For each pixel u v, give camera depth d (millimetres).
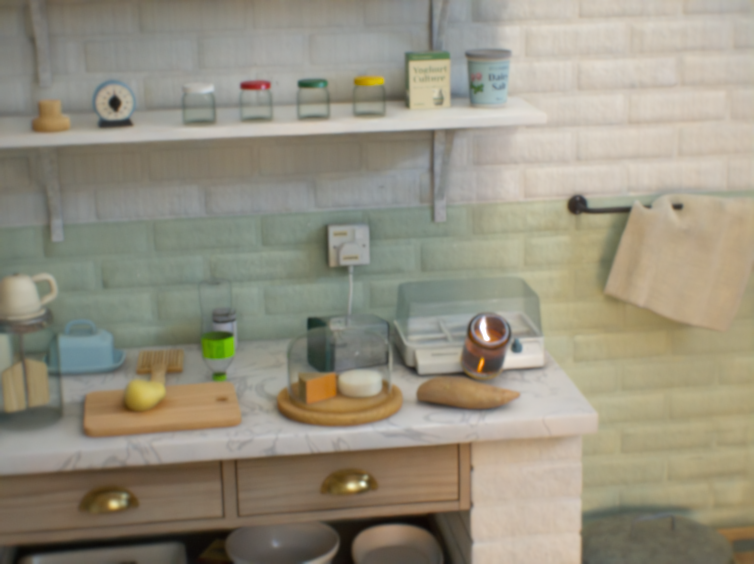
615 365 3311
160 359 3010
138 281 3111
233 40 3008
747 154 3225
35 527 2664
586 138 3162
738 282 3190
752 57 3166
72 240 3068
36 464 2585
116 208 3064
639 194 3215
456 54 3077
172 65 3003
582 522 3402
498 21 3074
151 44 2987
